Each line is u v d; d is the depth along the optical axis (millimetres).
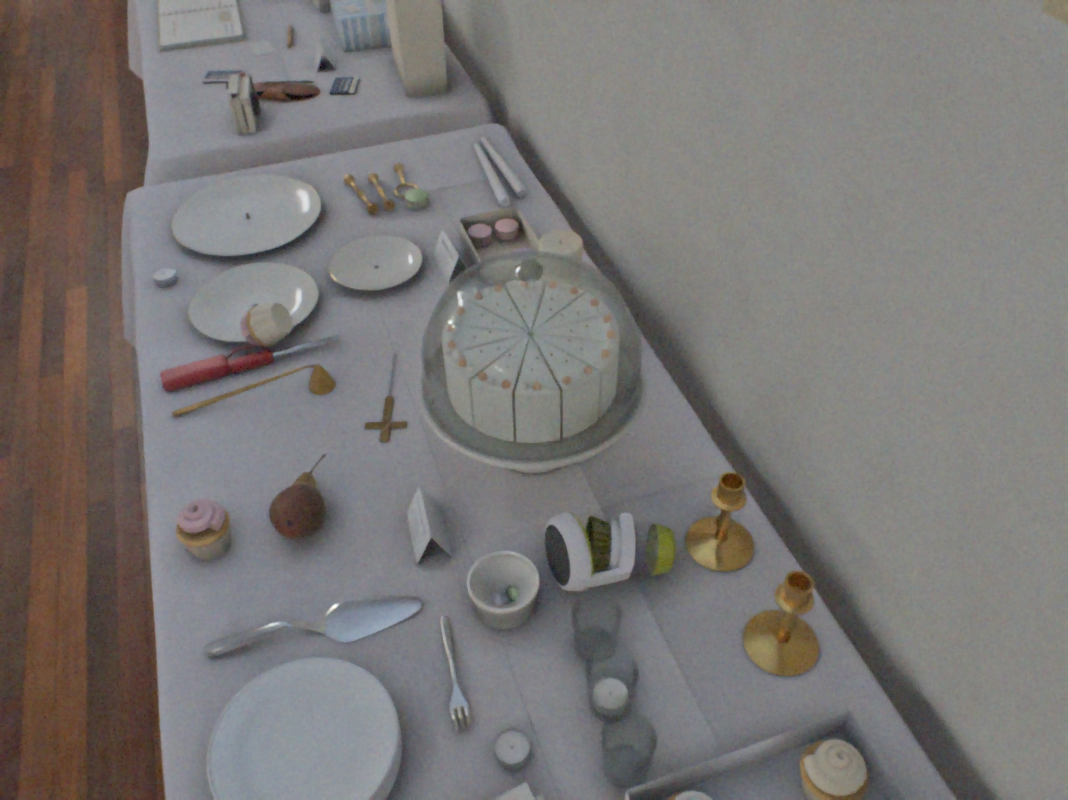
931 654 994
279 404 1364
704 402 1407
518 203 1742
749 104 1075
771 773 954
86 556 2092
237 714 965
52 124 3570
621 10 1348
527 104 1896
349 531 1193
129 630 1952
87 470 2280
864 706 1009
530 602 1062
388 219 1711
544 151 1864
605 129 1521
